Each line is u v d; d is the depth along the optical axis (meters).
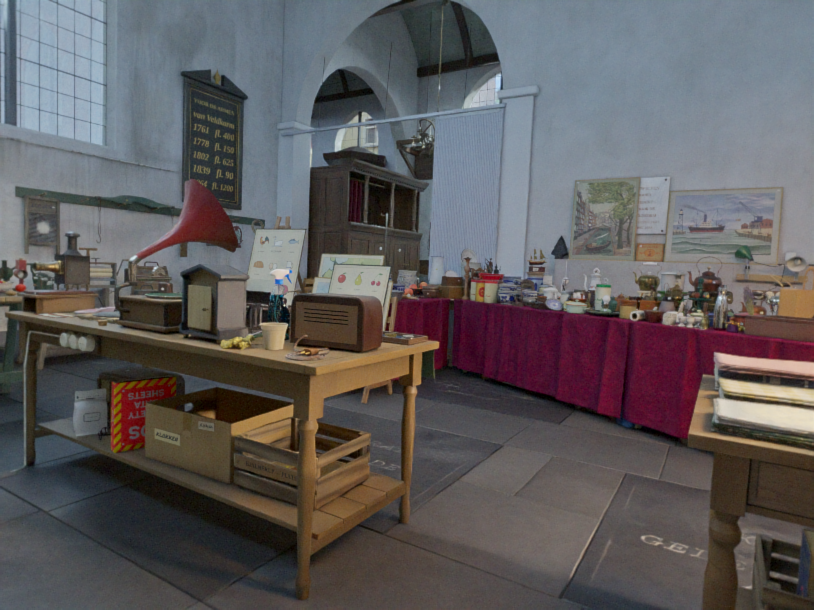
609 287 4.139
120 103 5.683
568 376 4.051
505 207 5.887
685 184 4.980
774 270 4.540
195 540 1.957
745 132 4.718
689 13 4.917
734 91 4.752
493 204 5.907
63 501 2.218
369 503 1.909
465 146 6.065
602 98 5.345
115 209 5.716
